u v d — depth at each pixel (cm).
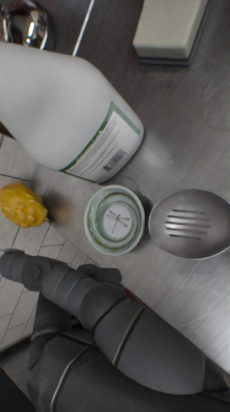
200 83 23.6
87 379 6.6
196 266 26.1
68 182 33.8
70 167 23.2
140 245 29.3
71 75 16.3
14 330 65.9
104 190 28.3
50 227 49.8
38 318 9.4
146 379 6.4
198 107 24.0
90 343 7.7
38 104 16.1
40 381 7.2
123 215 28.9
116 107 20.4
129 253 30.2
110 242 30.2
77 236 34.2
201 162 24.5
